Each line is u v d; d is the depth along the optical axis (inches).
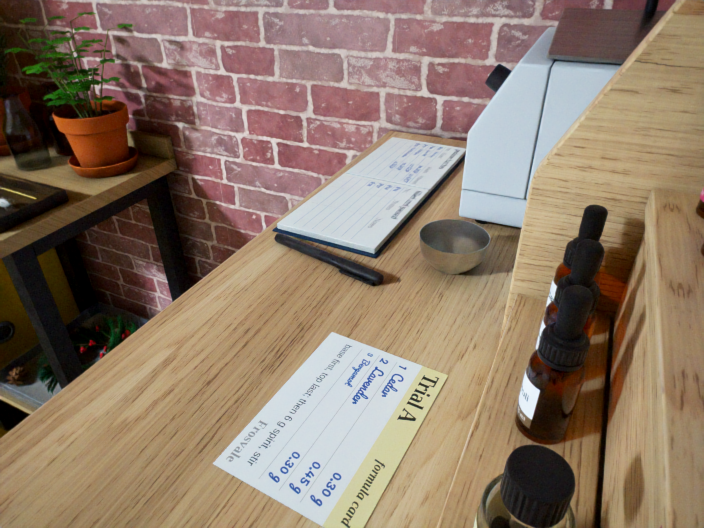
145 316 62.57
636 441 8.07
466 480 10.00
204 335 17.04
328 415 14.09
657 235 10.18
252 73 38.36
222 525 11.51
